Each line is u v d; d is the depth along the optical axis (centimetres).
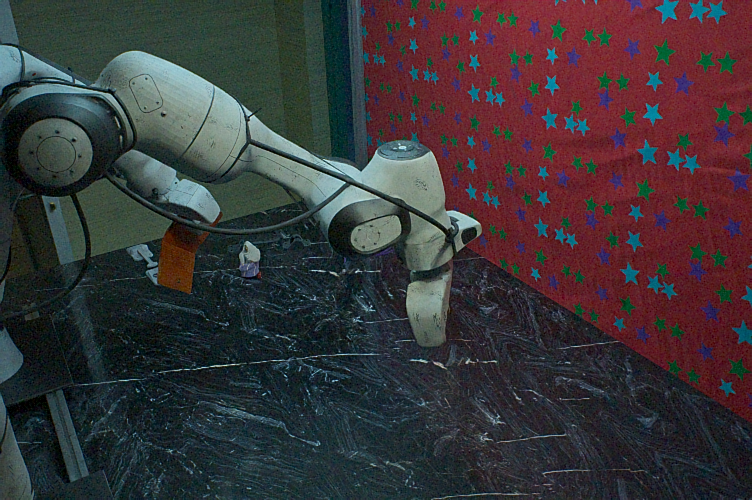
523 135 153.1
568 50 135.0
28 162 65.8
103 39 256.7
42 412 130.3
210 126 77.6
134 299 166.2
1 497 82.5
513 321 152.4
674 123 118.6
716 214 116.2
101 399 133.3
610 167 133.9
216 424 126.1
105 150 69.7
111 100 72.8
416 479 112.8
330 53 280.5
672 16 113.2
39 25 242.6
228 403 131.2
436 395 131.3
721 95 109.5
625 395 129.1
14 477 84.0
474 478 112.5
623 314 141.4
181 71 77.5
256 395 133.1
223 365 141.9
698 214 119.4
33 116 65.3
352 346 146.3
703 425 121.0
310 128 294.2
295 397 132.2
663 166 123.1
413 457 117.2
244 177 311.8
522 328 149.9
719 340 122.4
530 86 147.0
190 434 123.9
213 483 113.4
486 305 158.6
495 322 152.3
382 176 90.9
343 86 289.7
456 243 99.9
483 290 164.4
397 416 126.5
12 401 127.7
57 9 244.0
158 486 113.0
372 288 167.1
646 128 124.0
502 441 119.8
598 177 137.3
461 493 109.8
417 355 142.7
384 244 92.6
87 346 149.3
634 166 128.7
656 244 129.2
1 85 110.0
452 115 173.9
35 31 242.6
